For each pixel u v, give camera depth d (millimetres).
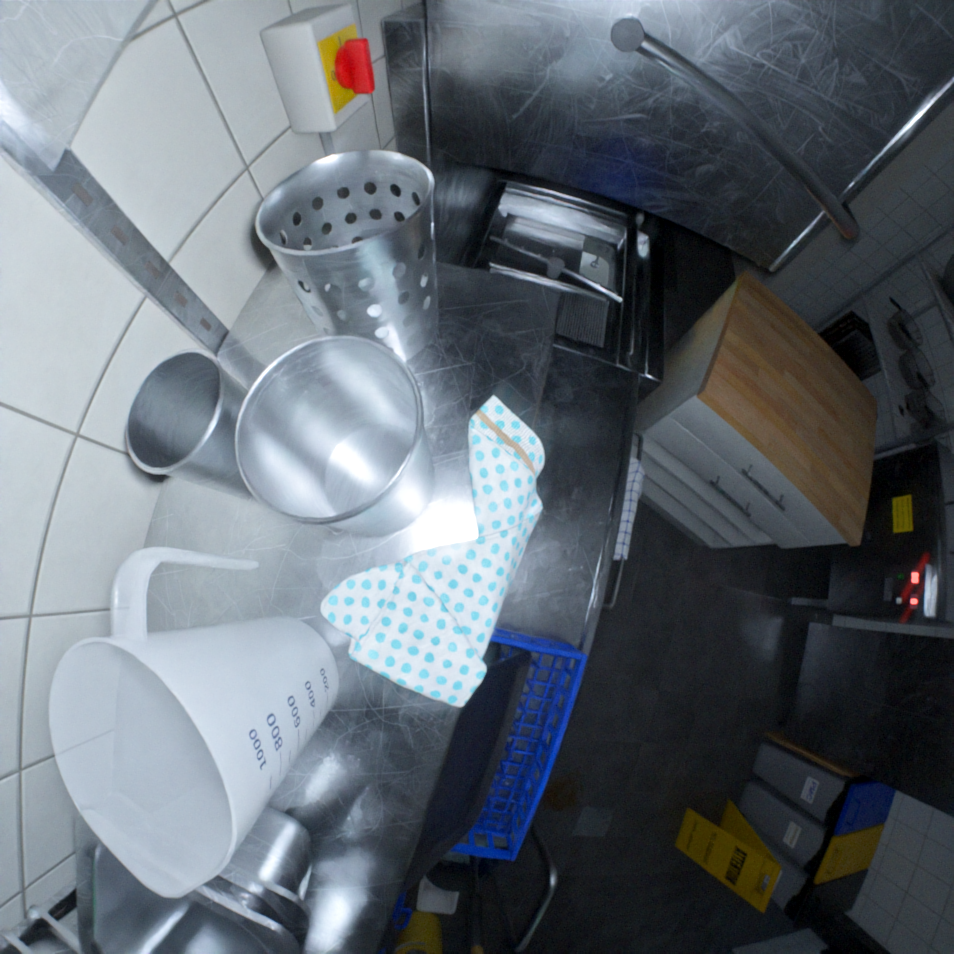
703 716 1421
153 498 272
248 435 156
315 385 192
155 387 185
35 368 130
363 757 220
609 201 1004
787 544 998
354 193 211
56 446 160
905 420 1057
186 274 234
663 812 1296
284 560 251
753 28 145
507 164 433
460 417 279
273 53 172
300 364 169
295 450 211
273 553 252
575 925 1113
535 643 618
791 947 847
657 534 1627
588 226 1052
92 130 98
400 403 219
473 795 578
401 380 177
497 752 624
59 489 168
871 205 869
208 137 181
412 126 392
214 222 237
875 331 1176
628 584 1572
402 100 349
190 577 244
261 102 205
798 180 260
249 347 291
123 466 229
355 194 212
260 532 255
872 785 717
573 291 1016
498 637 608
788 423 770
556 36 230
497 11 213
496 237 977
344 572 251
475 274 312
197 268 243
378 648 226
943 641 652
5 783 100
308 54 177
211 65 140
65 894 109
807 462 747
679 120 281
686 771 1351
